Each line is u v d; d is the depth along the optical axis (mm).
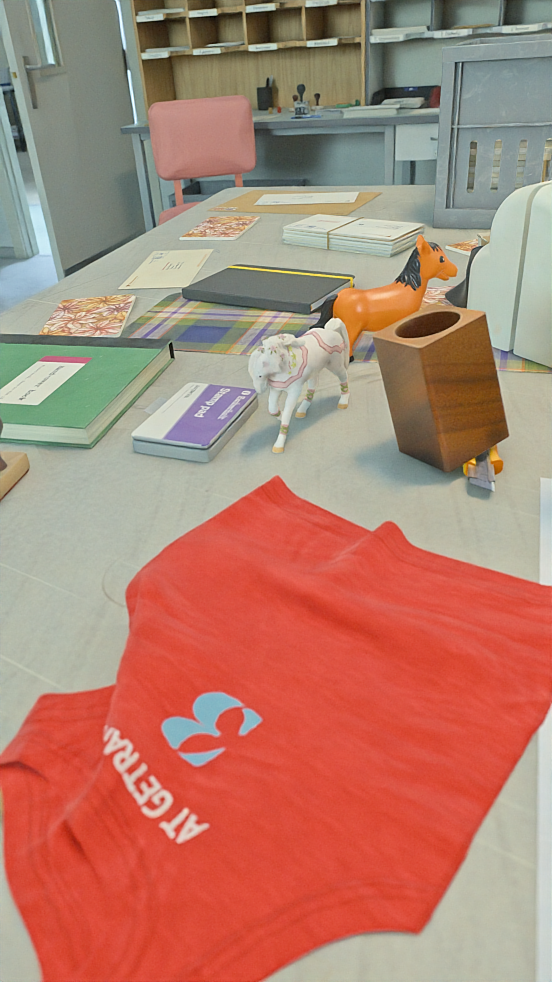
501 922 295
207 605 467
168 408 687
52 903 312
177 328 925
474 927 294
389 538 499
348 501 564
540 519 526
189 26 3192
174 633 429
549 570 478
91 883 319
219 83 3591
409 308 770
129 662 409
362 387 740
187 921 301
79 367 771
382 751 365
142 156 3336
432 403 543
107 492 599
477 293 795
